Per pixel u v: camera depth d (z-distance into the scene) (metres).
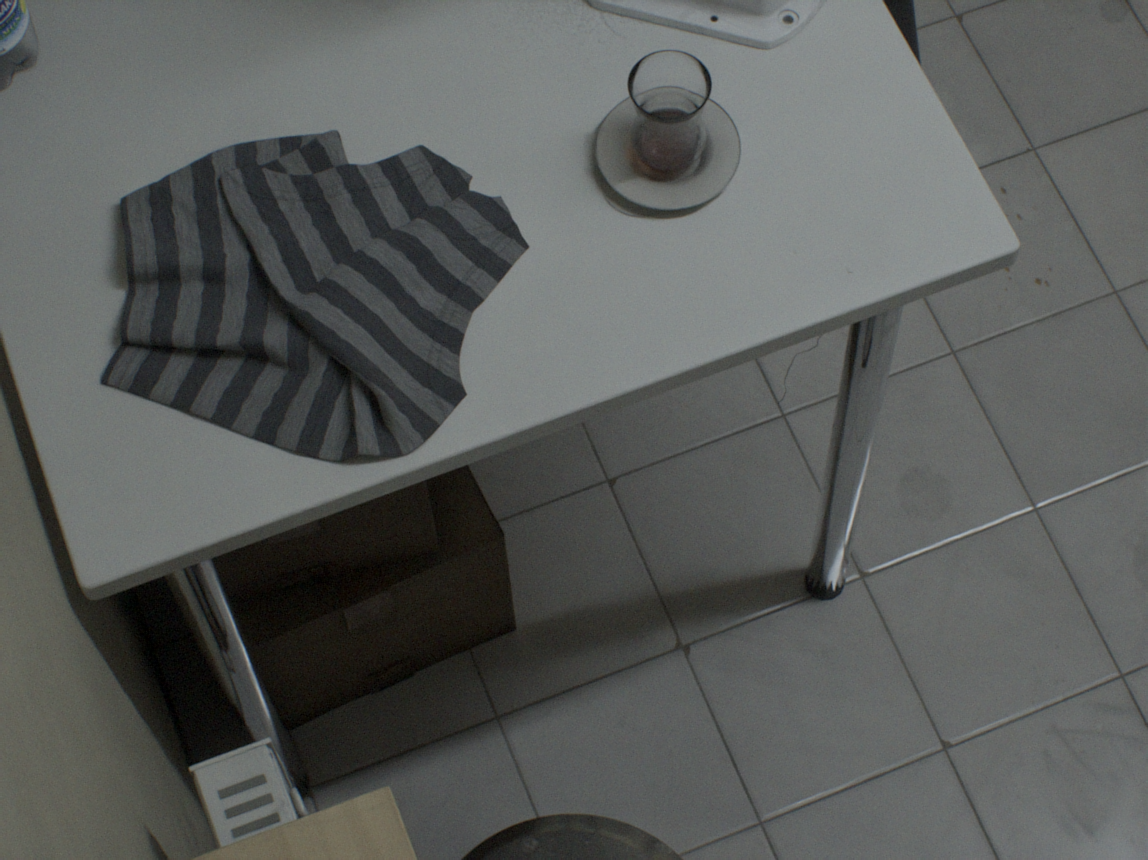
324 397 1.626
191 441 1.627
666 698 2.317
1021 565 2.373
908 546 2.384
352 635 2.177
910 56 1.760
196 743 2.303
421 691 2.324
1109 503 2.401
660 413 2.456
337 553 2.073
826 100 1.743
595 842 1.868
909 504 2.405
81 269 1.690
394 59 1.766
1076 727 2.295
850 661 2.330
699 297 1.670
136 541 1.594
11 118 1.750
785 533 2.393
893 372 2.473
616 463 2.431
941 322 2.498
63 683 1.369
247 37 1.778
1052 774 2.274
